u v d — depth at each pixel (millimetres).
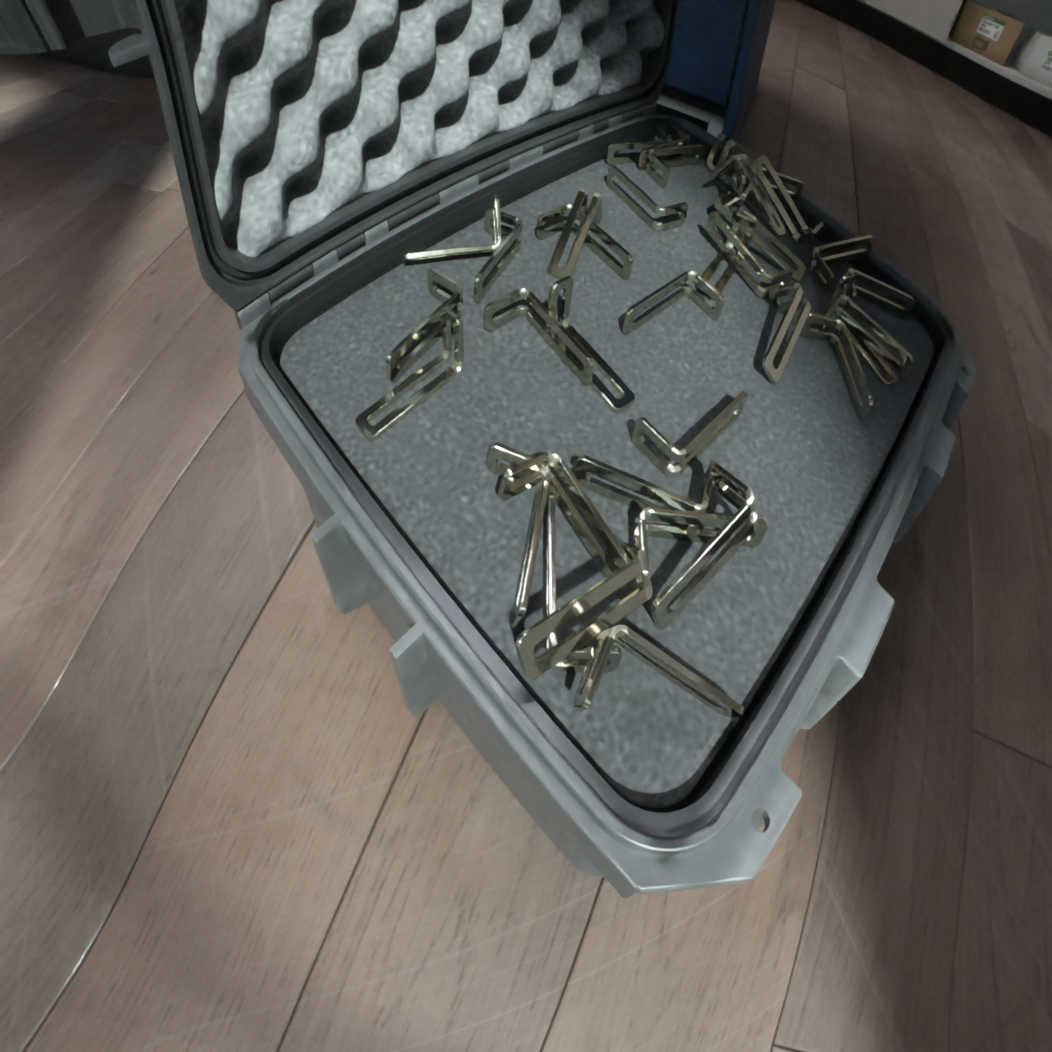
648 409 298
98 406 419
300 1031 232
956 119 1208
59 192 609
